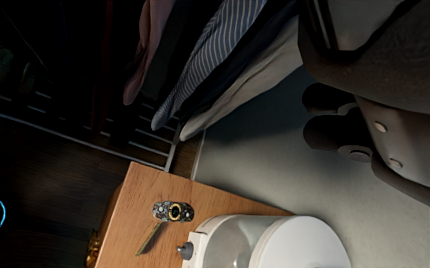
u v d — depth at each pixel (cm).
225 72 51.8
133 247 42.8
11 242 106.8
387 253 41.8
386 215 43.5
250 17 27.3
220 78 53.8
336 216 52.6
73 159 127.2
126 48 75.8
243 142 106.4
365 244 44.9
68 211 119.1
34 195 114.5
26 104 112.9
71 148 128.3
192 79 41.1
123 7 51.2
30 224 110.7
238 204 54.8
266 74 35.6
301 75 84.6
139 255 42.8
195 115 66.3
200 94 63.9
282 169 75.8
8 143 116.1
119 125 111.2
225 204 53.4
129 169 46.5
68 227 117.0
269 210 58.1
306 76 81.7
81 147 130.7
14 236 107.6
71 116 118.3
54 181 120.2
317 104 10.4
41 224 112.4
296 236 29.5
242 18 27.6
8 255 105.7
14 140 117.5
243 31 29.5
